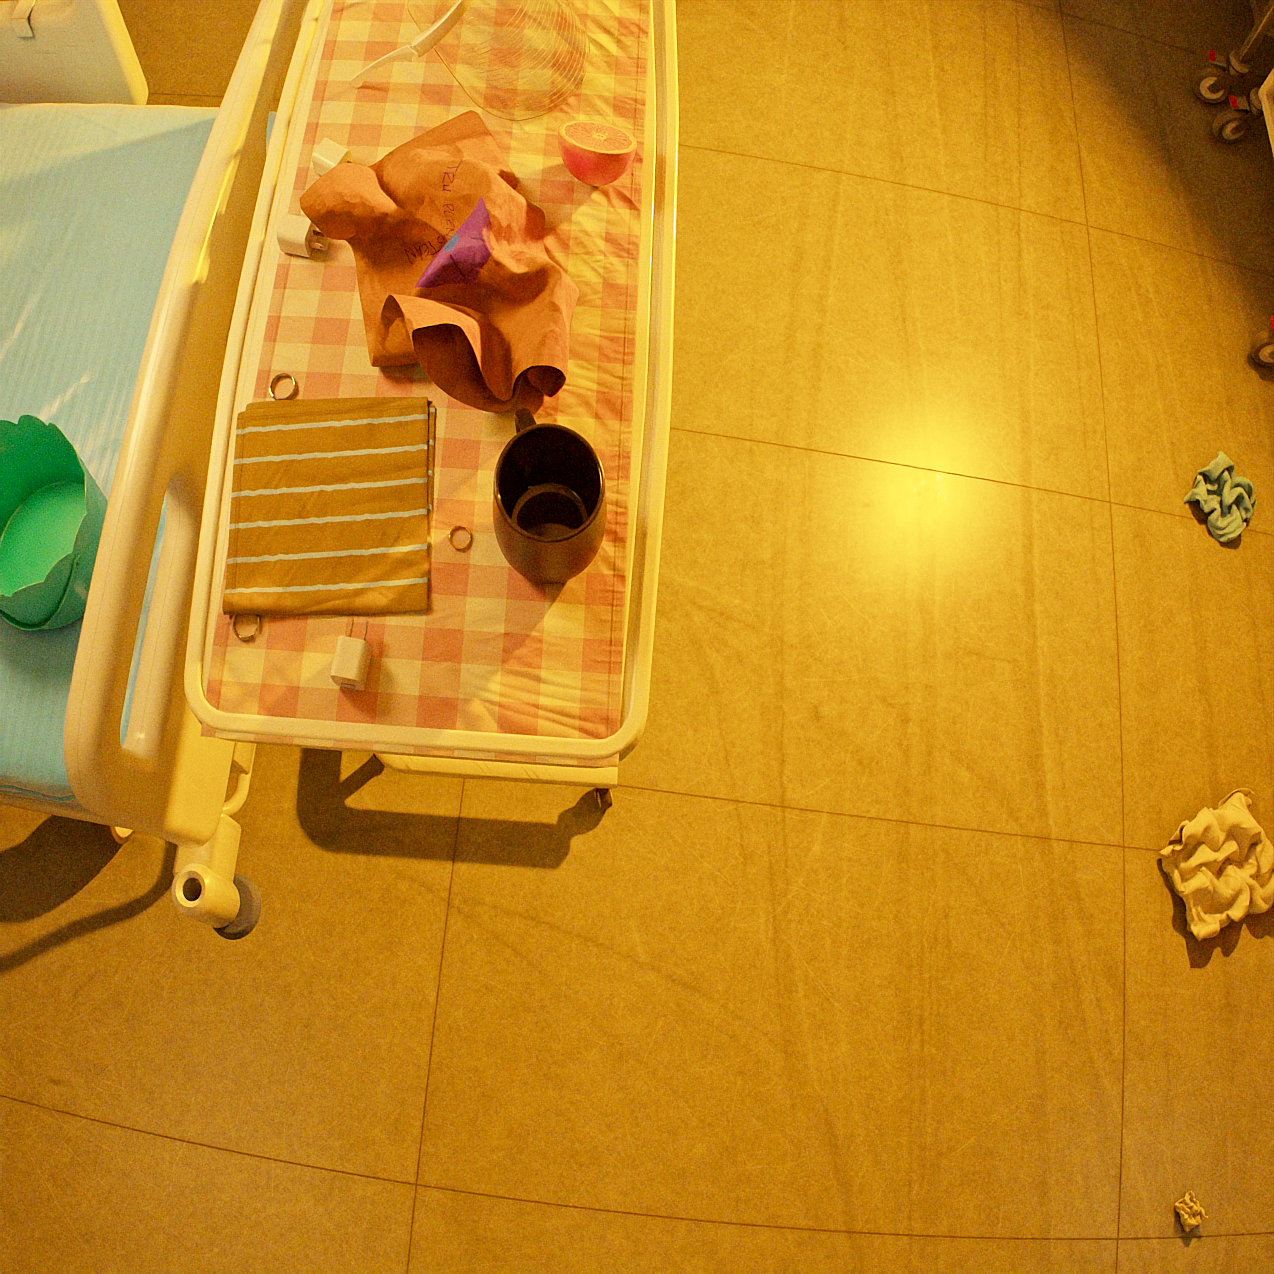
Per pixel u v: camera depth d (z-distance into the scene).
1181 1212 1.634
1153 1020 1.745
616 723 0.881
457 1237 1.575
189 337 0.960
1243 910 1.759
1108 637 1.937
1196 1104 1.709
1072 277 2.161
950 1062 1.704
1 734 1.112
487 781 1.776
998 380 2.071
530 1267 1.571
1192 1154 1.684
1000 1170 1.660
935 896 1.779
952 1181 1.651
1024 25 2.368
